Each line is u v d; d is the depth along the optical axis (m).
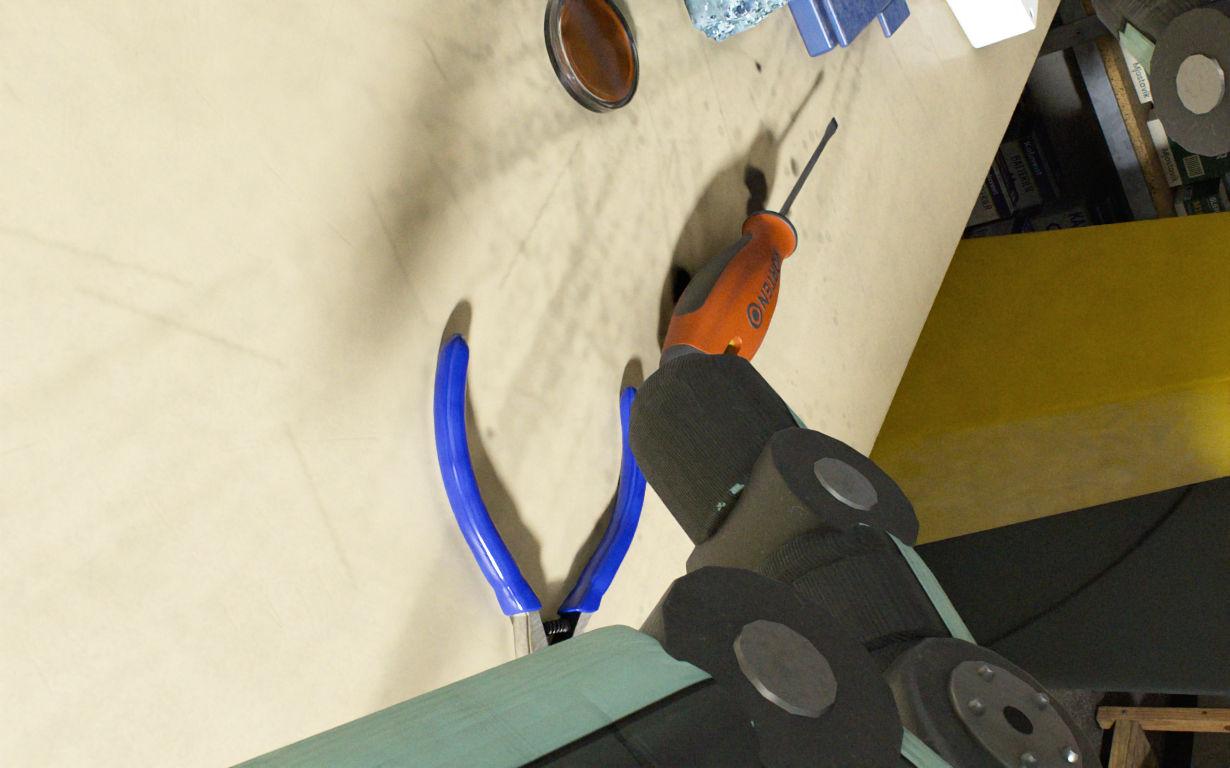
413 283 0.257
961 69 0.549
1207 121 0.186
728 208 0.366
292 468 0.225
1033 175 2.253
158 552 0.201
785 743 0.086
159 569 0.200
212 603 0.207
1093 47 1.794
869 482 0.159
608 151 0.321
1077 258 0.883
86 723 0.186
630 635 0.090
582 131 0.313
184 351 0.211
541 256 0.292
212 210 0.220
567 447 0.288
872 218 0.447
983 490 0.952
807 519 0.147
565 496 0.285
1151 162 1.878
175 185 0.215
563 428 0.288
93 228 0.201
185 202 0.216
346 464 0.235
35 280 0.191
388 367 0.247
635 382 0.314
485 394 0.269
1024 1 0.539
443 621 0.248
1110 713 2.671
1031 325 0.877
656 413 0.167
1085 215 2.334
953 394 0.885
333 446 0.233
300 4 0.244
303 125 0.240
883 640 0.133
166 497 0.203
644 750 0.077
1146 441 0.855
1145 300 0.835
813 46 0.422
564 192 0.303
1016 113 2.185
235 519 0.213
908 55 0.501
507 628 0.262
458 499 0.250
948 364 0.900
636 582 0.301
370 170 0.252
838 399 0.402
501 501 0.267
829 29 0.418
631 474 0.298
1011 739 0.120
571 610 0.272
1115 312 0.843
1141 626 1.375
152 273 0.208
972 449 0.895
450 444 0.250
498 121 0.287
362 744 0.069
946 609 0.142
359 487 0.236
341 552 0.230
